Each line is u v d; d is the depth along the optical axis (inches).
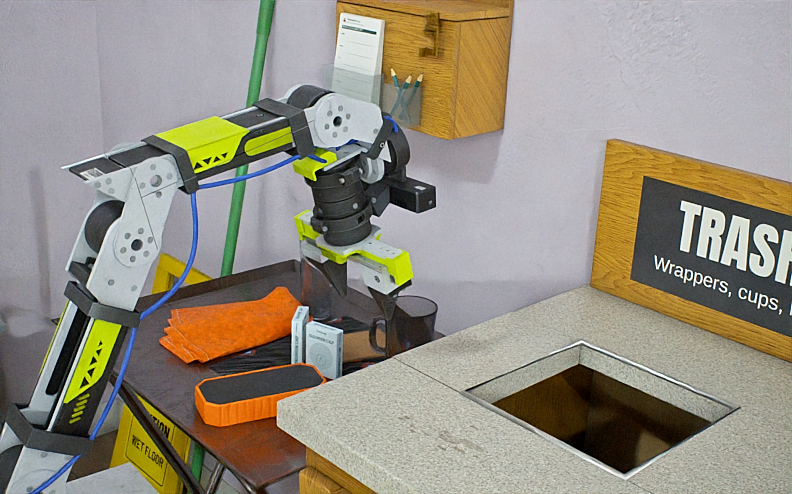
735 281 50.46
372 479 39.61
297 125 40.32
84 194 100.43
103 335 37.87
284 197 79.22
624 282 55.54
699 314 52.42
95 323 37.52
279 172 79.03
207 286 69.20
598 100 55.40
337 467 43.70
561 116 57.50
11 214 95.82
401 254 43.02
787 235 47.92
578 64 55.89
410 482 38.23
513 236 62.12
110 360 38.44
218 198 86.45
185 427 51.16
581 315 53.60
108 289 37.65
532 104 58.88
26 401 102.49
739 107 49.34
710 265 51.33
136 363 59.02
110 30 94.45
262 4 74.29
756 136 49.00
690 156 51.89
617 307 54.80
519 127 59.97
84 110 97.91
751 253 49.50
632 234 54.50
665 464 40.12
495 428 42.23
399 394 44.67
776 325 49.30
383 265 43.38
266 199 81.12
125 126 96.12
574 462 40.00
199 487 69.80
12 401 101.42
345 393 44.56
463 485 38.18
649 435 56.92
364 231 44.63
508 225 62.24
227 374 58.10
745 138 49.44
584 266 58.49
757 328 50.11
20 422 38.18
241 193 77.39
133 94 93.70
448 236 66.38
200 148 38.00
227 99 82.32
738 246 49.94
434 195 44.89
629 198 54.16
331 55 71.44
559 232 59.35
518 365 47.79
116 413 110.11
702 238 51.35
